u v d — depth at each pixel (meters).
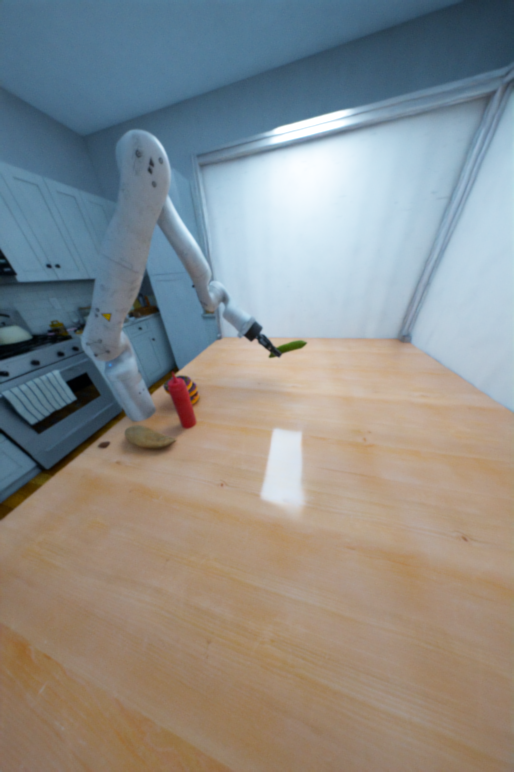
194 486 0.433
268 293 1.218
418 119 0.734
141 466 0.490
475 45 1.271
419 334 1.027
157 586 0.295
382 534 0.332
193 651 0.241
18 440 1.293
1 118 1.509
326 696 0.210
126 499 0.418
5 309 1.600
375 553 0.311
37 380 1.317
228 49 1.367
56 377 1.415
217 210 1.045
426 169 0.794
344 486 0.409
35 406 1.314
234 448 0.520
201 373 0.939
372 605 0.264
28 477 1.441
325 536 0.335
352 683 0.215
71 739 0.199
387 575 0.288
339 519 0.356
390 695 0.208
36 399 1.315
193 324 2.339
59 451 1.533
